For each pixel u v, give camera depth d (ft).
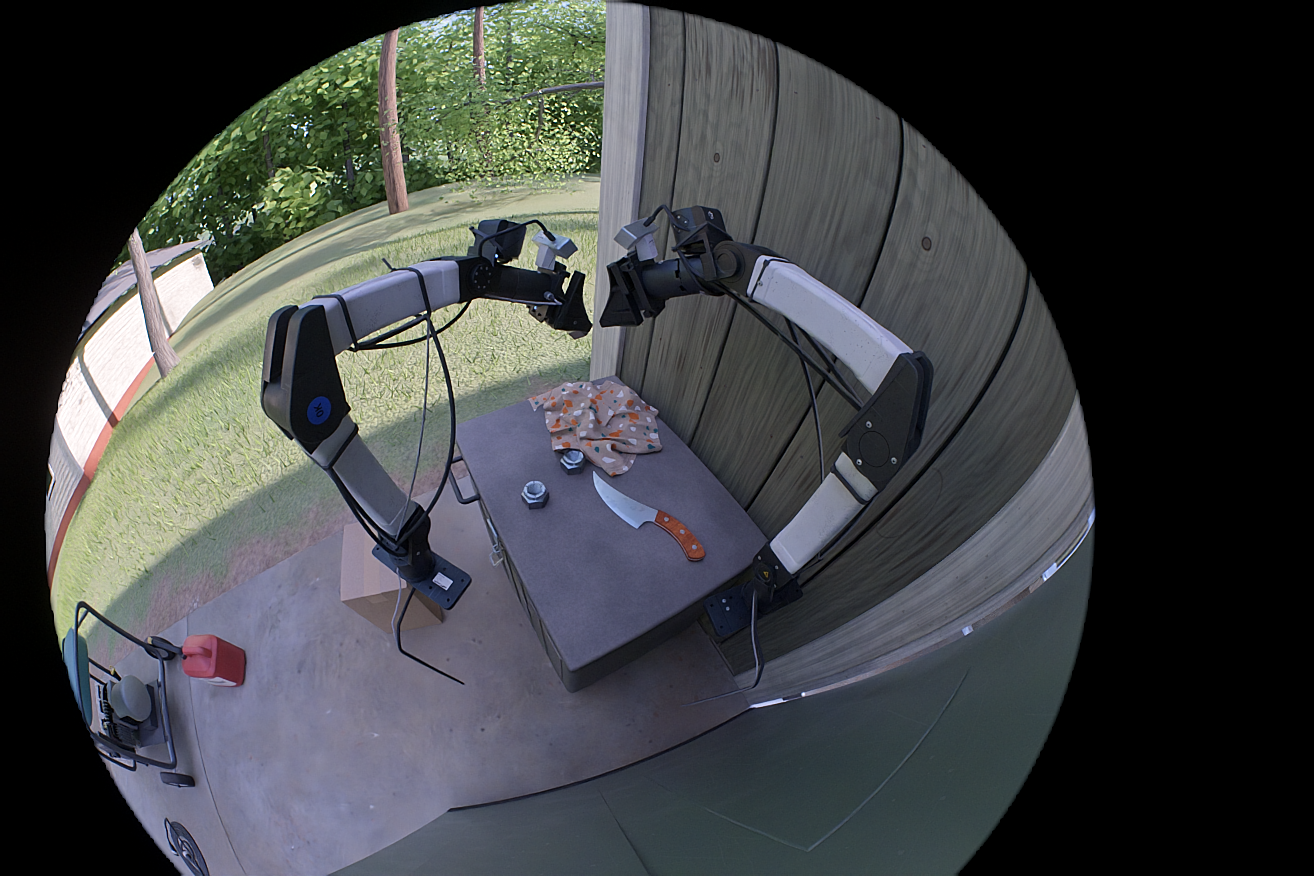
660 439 2.492
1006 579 0.596
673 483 2.271
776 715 2.077
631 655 2.690
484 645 3.369
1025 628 0.366
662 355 2.408
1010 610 0.554
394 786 2.492
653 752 2.800
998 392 0.501
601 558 1.973
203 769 1.931
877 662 1.448
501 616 3.542
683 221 1.041
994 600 0.675
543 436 2.484
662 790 1.551
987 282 0.309
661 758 2.494
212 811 1.597
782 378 1.577
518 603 3.624
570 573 1.922
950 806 0.188
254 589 3.505
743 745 1.716
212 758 2.089
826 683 1.915
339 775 2.454
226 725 2.425
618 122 1.234
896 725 0.707
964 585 0.835
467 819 1.934
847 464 0.927
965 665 0.631
